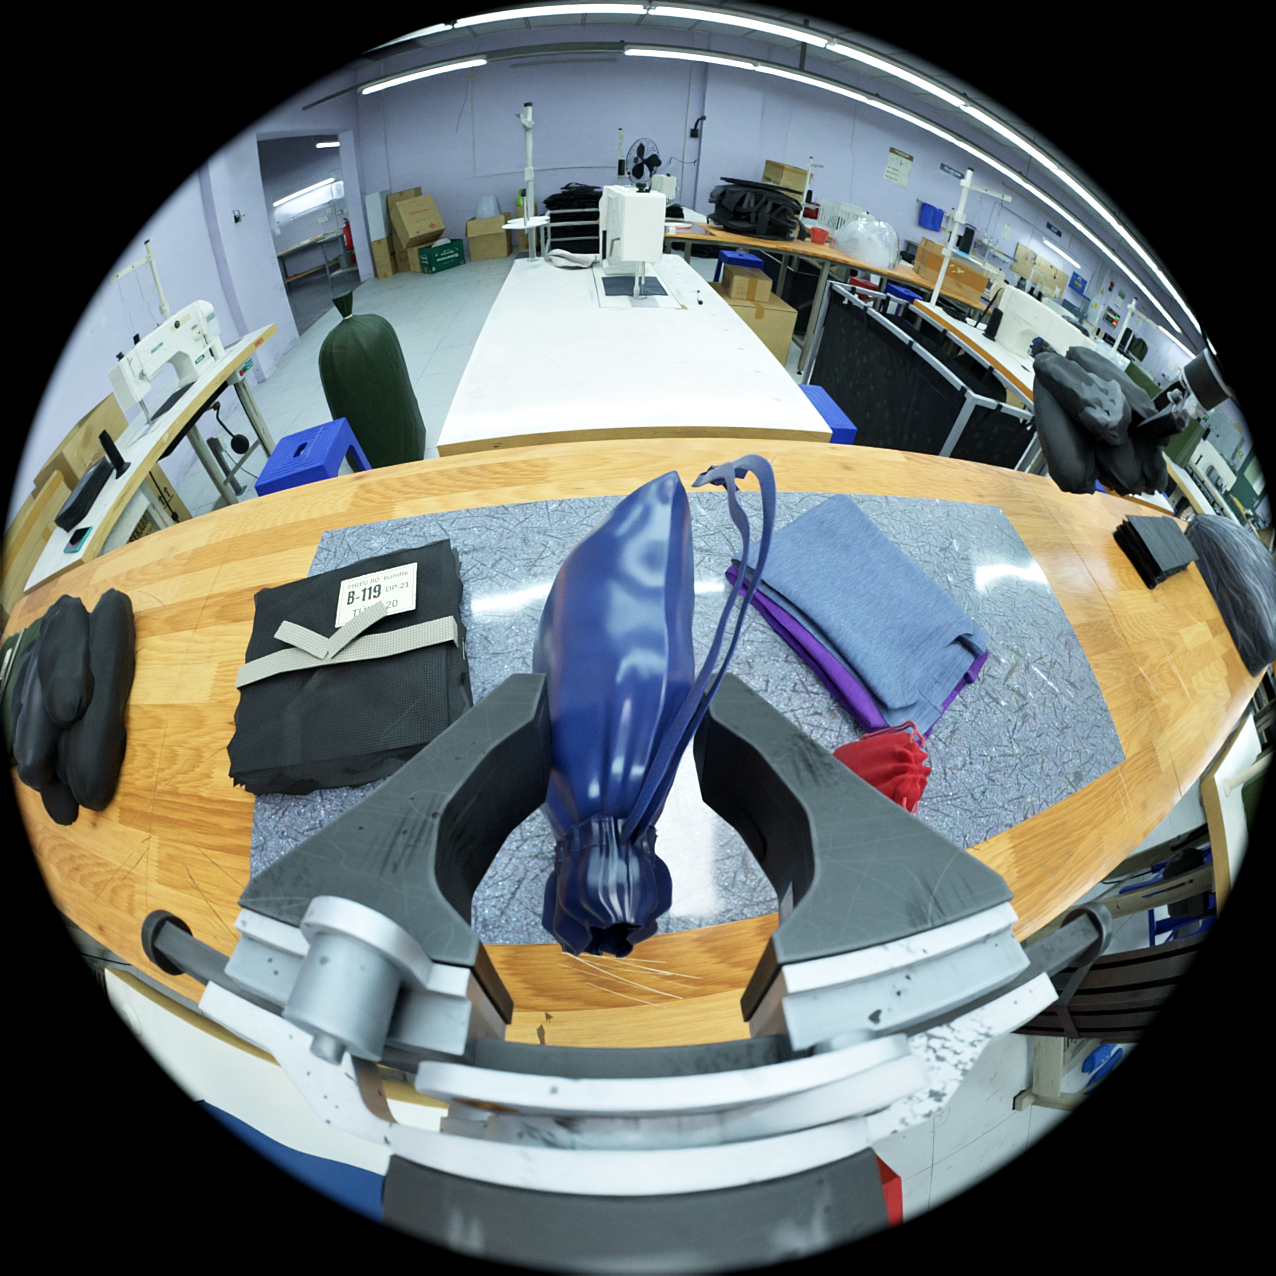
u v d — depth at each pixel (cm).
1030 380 101.4
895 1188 23.7
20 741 14.1
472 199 364.2
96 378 82.0
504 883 28.7
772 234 173.2
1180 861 38.9
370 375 127.2
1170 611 48.4
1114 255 221.4
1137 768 32.5
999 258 409.3
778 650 39.8
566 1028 23.3
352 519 47.2
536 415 58.5
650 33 178.3
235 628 38.5
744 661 39.0
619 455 53.7
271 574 42.6
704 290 97.0
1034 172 236.5
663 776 10.0
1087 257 331.3
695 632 40.4
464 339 245.3
